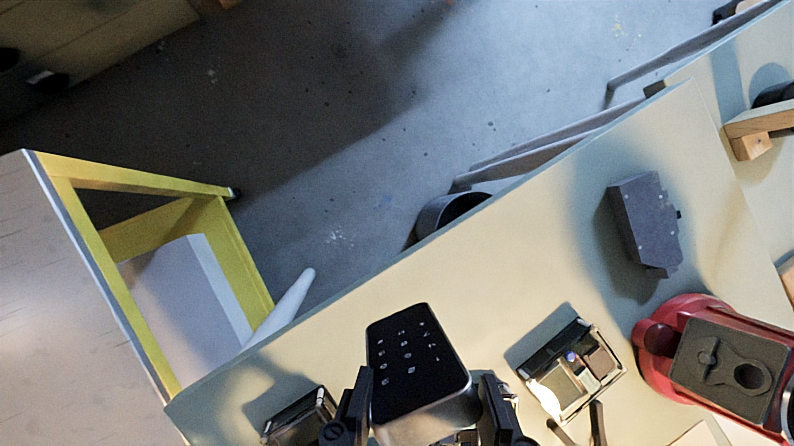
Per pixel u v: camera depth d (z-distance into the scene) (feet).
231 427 1.202
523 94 4.192
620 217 1.318
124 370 1.442
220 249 3.171
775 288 1.475
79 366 1.416
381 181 4.040
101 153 3.610
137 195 3.690
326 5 3.797
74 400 1.424
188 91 3.676
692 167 1.371
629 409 1.423
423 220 3.742
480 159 4.184
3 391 1.385
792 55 1.562
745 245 1.436
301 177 3.910
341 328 1.227
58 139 3.544
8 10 2.403
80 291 1.394
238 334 2.957
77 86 3.529
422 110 4.038
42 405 1.409
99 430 1.448
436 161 4.111
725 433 1.494
